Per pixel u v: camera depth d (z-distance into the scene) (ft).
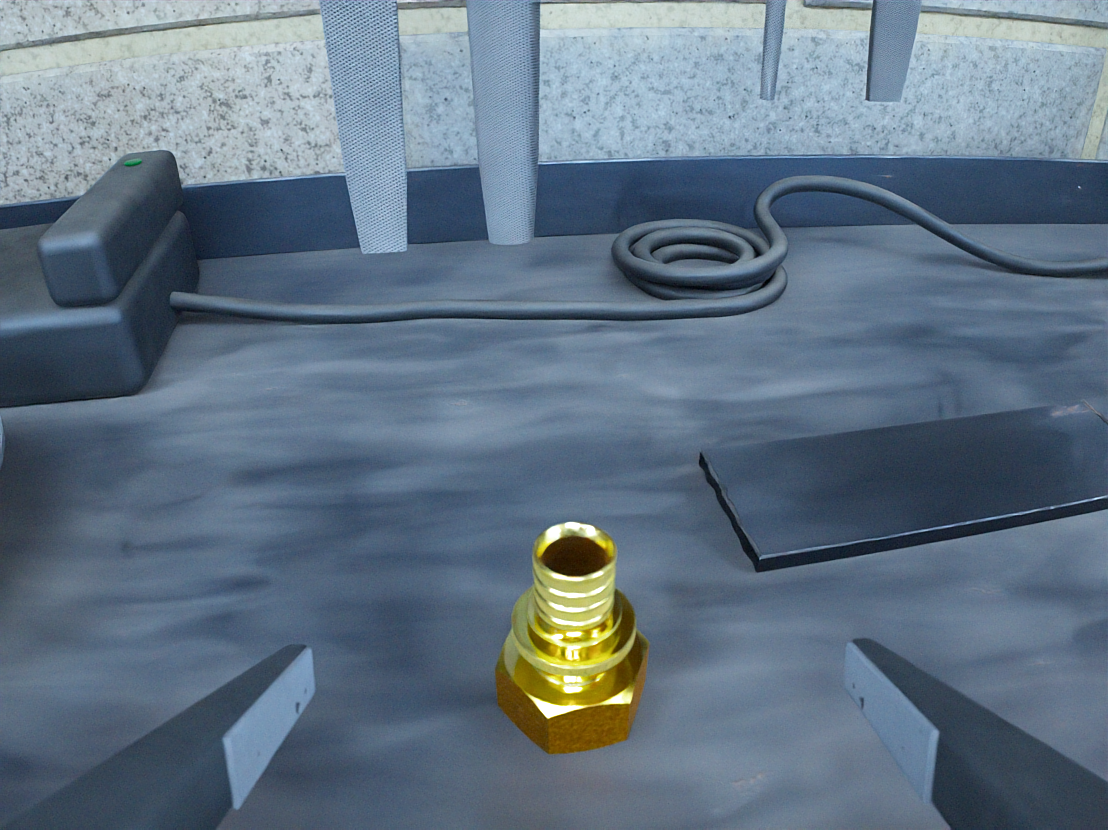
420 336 1.119
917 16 0.881
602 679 0.577
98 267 0.893
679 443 0.908
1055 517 0.782
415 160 1.361
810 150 1.418
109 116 1.257
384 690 0.638
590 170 1.350
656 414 0.956
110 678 0.640
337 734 0.603
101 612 0.701
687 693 0.632
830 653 0.660
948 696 0.398
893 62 0.910
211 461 0.889
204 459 0.892
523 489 0.846
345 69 0.857
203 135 1.296
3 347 0.924
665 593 0.722
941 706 0.386
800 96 1.362
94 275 0.895
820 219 1.439
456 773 0.576
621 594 0.599
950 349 1.078
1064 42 1.351
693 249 1.309
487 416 0.957
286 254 1.369
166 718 0.610
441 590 0.729
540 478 0.860
